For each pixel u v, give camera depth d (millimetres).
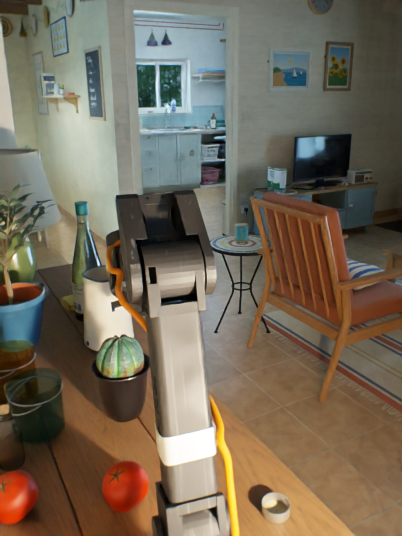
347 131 5305
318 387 2491
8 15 6465
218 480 728
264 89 4663
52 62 5530
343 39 4957
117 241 767
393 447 2062
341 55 4985
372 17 5062
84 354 1090
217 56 8056
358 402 2365
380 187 5782
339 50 4956
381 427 2186
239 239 3017
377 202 5825
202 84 8058
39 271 1615
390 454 2022
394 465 1962
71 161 5485
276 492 705
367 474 1917
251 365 2701
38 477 738
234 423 854
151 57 7532
